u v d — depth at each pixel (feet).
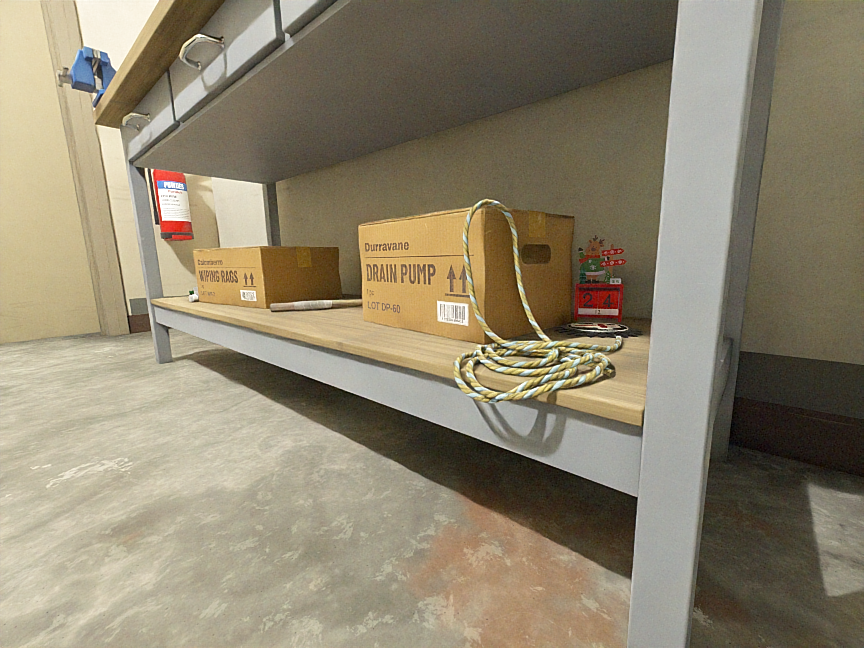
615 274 2.738
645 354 1.590
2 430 2.847
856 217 1.943
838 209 1.979
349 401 3.275
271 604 1.358
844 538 1.624
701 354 0.912
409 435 2.624
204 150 3.670
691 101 0.857
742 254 2.020
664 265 0.937
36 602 1.393
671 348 0.952
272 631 1.260
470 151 3.400
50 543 1.683
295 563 1.538
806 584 1.404
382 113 2.813
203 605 1.361
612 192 2.675
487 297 1.782
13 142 5.723
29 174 5.872
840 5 1.883
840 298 2.019
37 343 5.981
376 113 2.811
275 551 1.603
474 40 1.894
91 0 5.918
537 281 2.035
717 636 1.219
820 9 1.927
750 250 1.998
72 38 5.772
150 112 3.408
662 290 0.947
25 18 5.703
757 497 1.900
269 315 2.945
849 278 1.988
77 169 6.126
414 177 3.888
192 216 7.201
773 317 2.205
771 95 1.880
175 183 6.487
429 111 2.792
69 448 2.544
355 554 1.577
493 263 1.771
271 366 4.413
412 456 2.345
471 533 1.683
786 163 2.081
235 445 2.533
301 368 2.315
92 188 6.090
